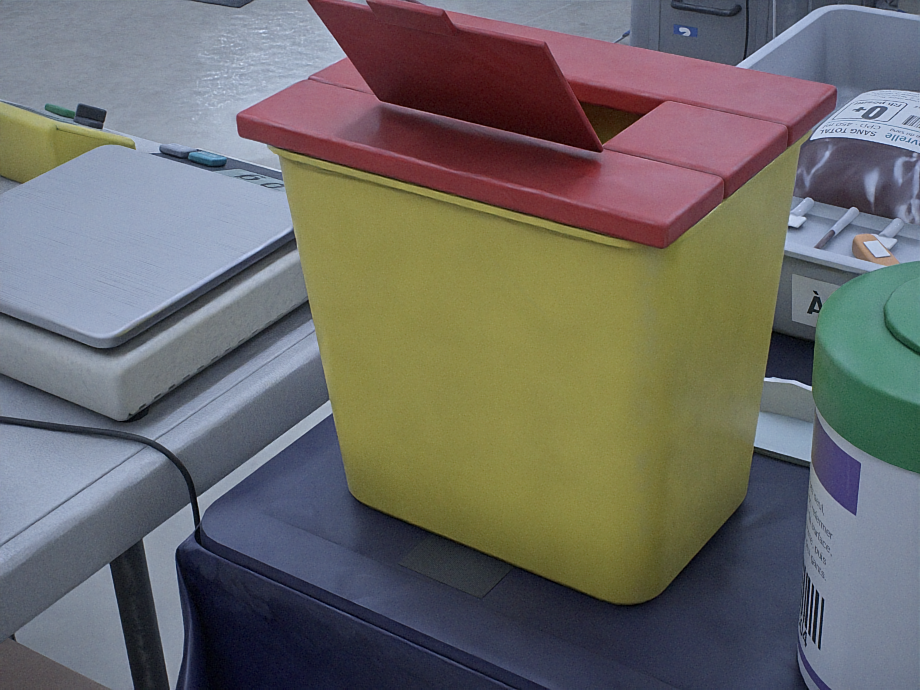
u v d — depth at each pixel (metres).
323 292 0.736
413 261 0.691
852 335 0.598
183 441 0.869
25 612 0.802
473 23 0.785
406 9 0.605
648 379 0.655
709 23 3.088
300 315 0.973
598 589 0.728
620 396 0.660
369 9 0.628
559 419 0.687
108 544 0.839
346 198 0.695
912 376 0.572
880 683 0.634
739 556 0.759
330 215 0.707
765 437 0.833
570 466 0.698
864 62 1.201
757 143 0.651
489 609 0.735
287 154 0.697
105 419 0.885
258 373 0.921
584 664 0.701
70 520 0.814
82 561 0.826
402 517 0.787
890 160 1.037
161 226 0.953
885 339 0.594
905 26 1.174
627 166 0.638
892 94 1.106
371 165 0.668
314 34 3.519
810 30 1.175
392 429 0.757
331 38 3.493
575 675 0.695
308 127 0.686
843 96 1.209
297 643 0.787
